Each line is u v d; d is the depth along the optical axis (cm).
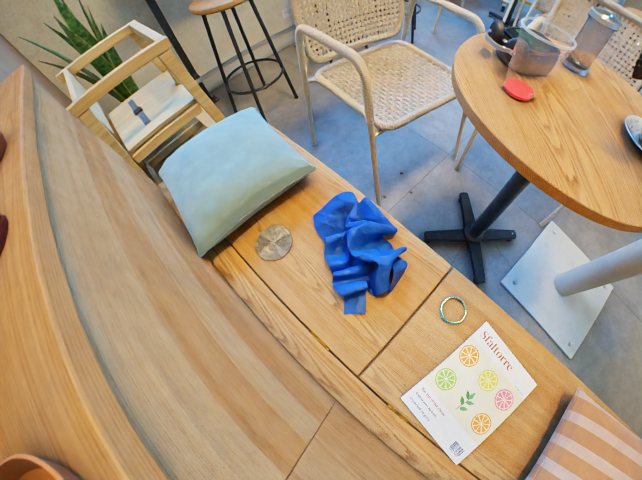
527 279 103.9
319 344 54.8
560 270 105.5
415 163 123.1
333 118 132.7
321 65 150.8
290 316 56.6
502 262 107.4
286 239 62.1
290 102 137.6
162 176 58.7
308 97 92.0
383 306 57.8
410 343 55.3
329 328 56.0
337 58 153.9
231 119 60.8
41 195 15.0
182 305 29.9
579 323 97.7
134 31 57.3
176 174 54.1
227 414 20.4
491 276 105.3
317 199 66.3
